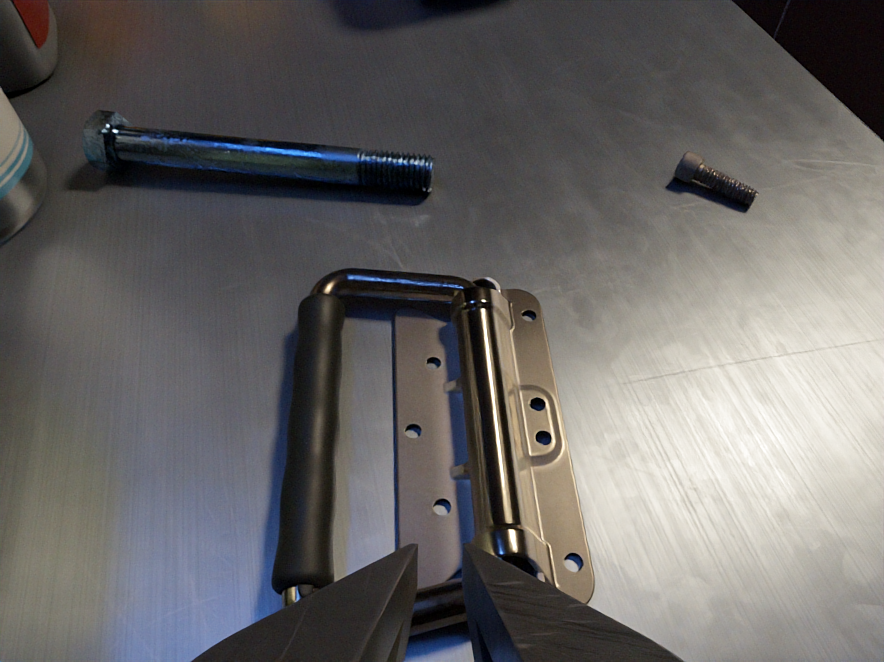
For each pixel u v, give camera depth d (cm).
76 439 21.0
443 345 22.7
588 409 21.3
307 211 27.3
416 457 20.1
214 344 23.2
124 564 18.5
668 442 20.5
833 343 22.7
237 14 37.6
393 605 10.7
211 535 19.0
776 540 18.6
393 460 20.3
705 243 25.8
